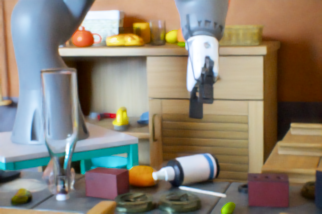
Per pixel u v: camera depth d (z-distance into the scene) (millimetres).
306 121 2675
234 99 2338
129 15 2835
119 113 2525
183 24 1419
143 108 2865
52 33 1807
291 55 2652
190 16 1405
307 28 2617
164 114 2397
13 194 1289
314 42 2617
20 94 1882
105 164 2763
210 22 1399
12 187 1343
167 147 2416
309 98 2657
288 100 2683
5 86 3075
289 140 1957
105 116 2875
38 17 1782
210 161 1331
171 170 1297
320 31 2604
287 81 2673
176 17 2773
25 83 1851
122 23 2770
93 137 1924
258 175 1195
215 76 1355
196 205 1152
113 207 1046
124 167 2592
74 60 2900
